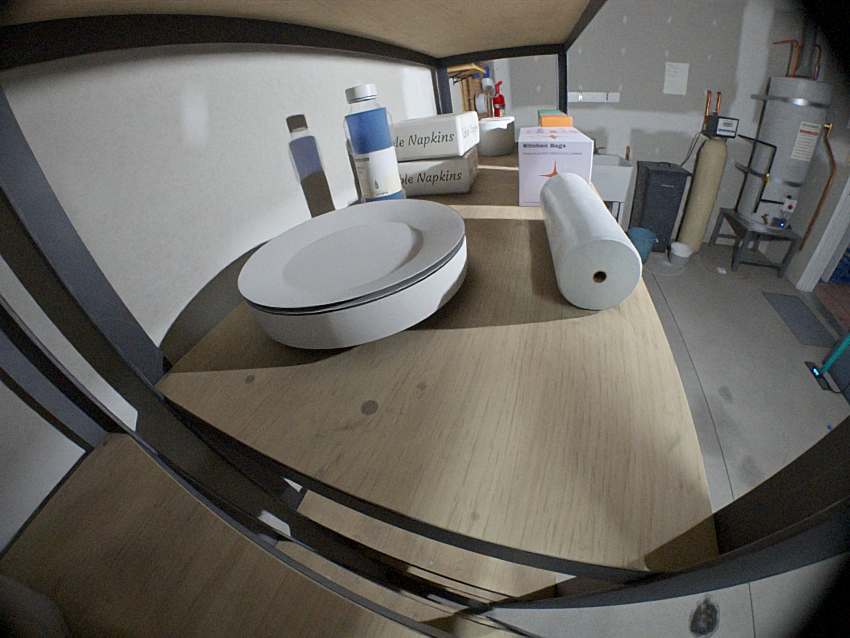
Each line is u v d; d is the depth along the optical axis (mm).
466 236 372
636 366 173
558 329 216
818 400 956
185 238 291
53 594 95
